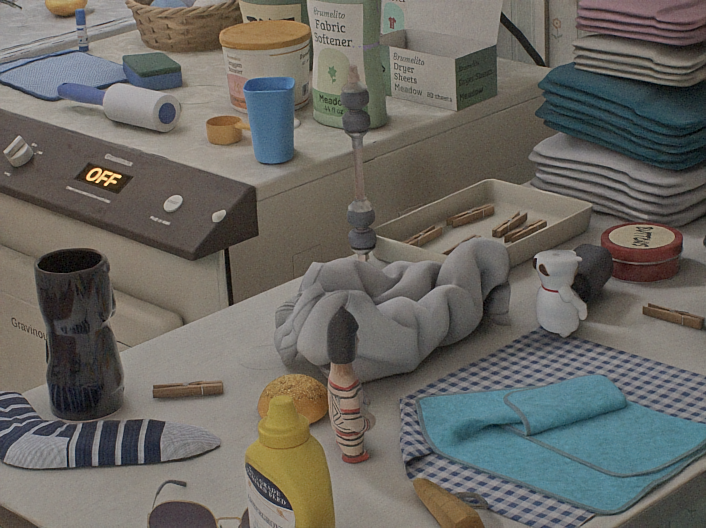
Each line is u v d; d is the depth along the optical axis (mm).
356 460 1706
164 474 1707
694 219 2241
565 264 1917
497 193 2326
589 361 1887
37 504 1666
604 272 2018
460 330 1908
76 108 2561
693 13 2194
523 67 2637
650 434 1719
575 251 2032
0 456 1749
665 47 2218
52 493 1684
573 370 1869
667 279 2076
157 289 2326
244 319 2036
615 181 2246
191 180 2267
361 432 1684
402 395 1836
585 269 1987
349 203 2344
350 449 1703
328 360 1829
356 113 2082
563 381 1826
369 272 1947
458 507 1559
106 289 1782
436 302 1869
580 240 2207
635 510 1600
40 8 3125
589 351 1909
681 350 1901
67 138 2447
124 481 1698
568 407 1751
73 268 1828
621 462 1671
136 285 2358
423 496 1614
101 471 1719
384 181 2382
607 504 1605
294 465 1401
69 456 1725
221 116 2403
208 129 2372
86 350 1795
